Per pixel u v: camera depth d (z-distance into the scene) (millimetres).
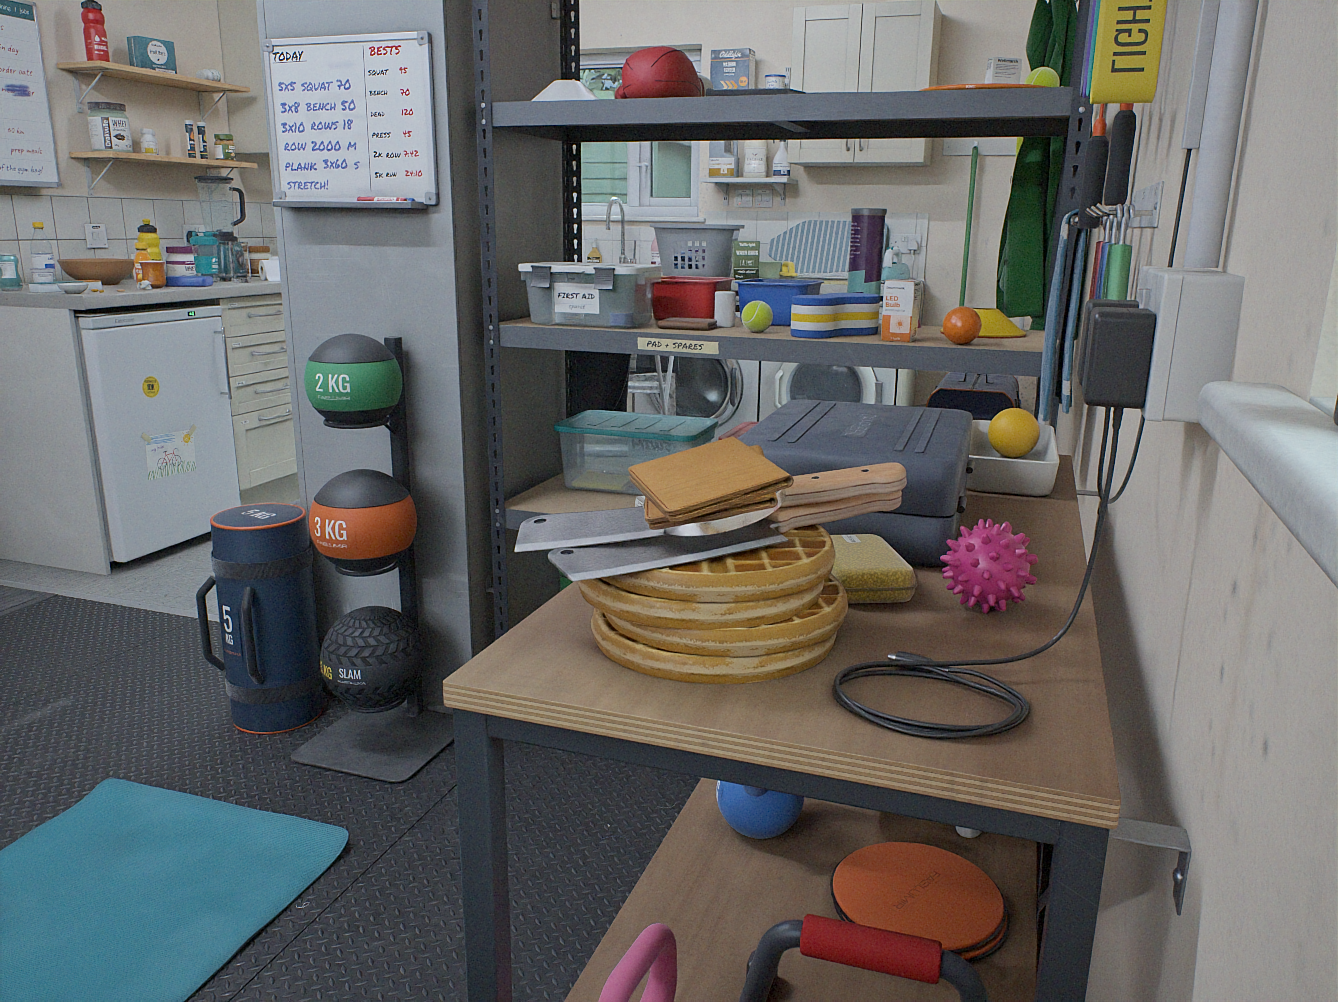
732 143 4899
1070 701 639
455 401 2214
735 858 1122
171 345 3441
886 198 4731
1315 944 343
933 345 1950
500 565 2406
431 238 2135
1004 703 635
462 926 1708
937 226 4689
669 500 662
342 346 2000
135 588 3238
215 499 3702
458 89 2082
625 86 2068
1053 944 565
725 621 645
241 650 2272
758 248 4537
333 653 2145
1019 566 757
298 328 2300
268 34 2140
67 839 1914
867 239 2236
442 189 2098
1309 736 372
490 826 678
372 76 2076
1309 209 449
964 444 943
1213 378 588
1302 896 361
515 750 2280
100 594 3183
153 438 3408
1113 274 1041
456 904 1763
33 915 1710
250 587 2223
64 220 3675
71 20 3633
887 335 2004
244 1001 1538
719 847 1142
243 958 1627
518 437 2485
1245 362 546
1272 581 446
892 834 1171
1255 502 491
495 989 712
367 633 2147
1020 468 1116
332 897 1776
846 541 856
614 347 2140
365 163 2130
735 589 638
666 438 2361
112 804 2029
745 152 4743
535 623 751
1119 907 794
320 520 2062
